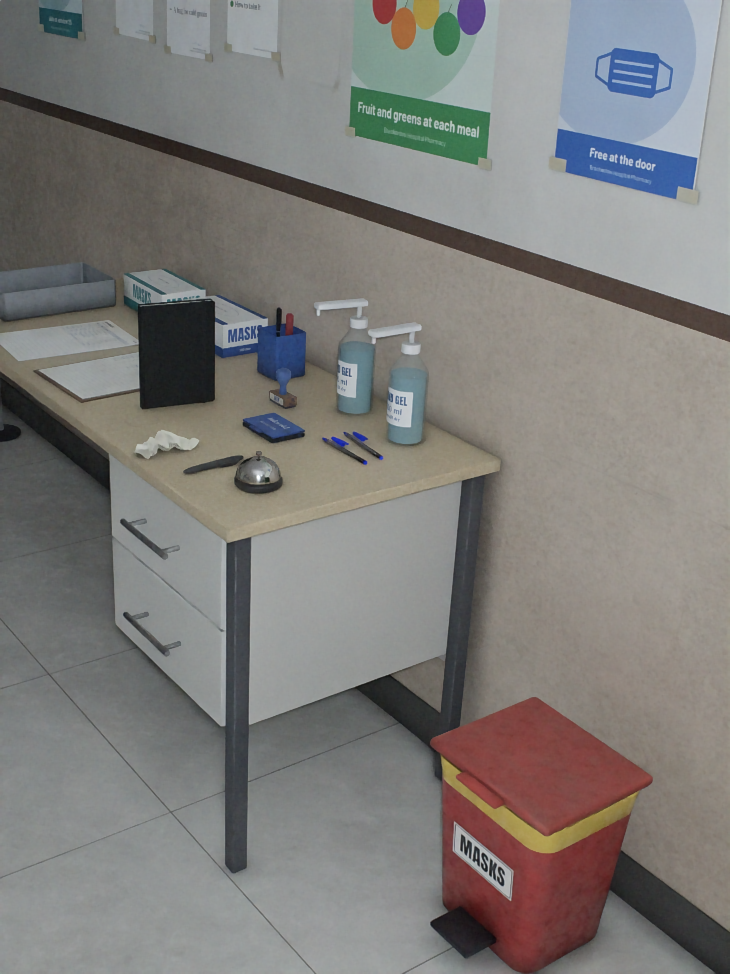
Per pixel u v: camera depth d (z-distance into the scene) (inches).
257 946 85.75
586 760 83.60
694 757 83.02
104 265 141.63
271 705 90.24
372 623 93.48
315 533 86.72
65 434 161.33
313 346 110.14
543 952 83.95
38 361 107.63
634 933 88.56
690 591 80.32
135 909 88.39
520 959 83.86
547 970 84.96
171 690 114.16
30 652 118.84
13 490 152.11
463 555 95.07
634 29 74.34
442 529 94.35
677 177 74.13
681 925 87.08
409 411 92.65
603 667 88.45
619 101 76.46
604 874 84.46
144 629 91.84
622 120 76.59
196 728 108.94
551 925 82.97
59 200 148.13
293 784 102.46
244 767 88.86
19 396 172.29
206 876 91.91
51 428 164.92
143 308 94.86
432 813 99.91
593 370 83.27
